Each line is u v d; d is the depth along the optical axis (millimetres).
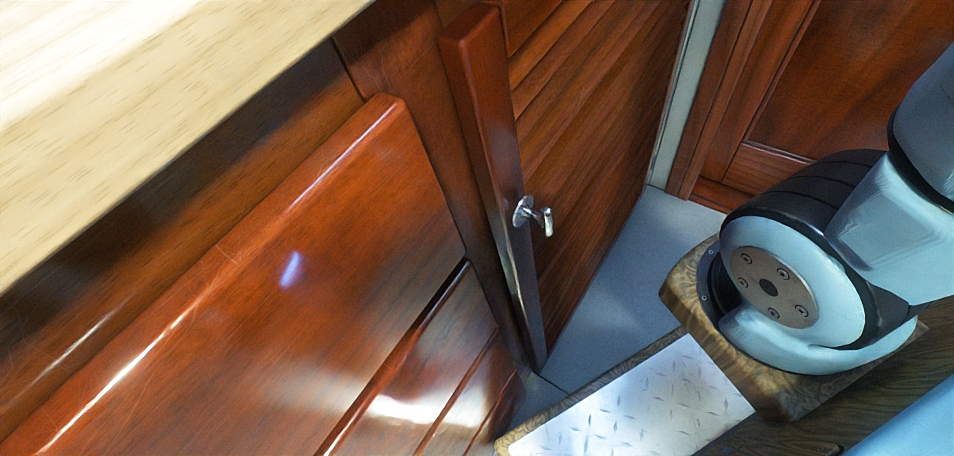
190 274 152
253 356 176
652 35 511
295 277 178
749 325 343
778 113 857
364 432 291
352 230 196
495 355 494
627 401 683
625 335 907
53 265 124
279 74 136
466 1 229
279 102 162
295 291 181
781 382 362
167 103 113
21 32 109
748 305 347
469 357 417
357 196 190
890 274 241
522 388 730
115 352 138
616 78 469
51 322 129
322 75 173
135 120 108
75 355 139
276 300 174
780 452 304
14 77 96
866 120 773
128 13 106
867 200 228
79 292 132
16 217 97
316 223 176
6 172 93
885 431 256
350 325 226
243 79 127
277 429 209
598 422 672
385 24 189
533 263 469
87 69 98
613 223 831
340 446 271
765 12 643
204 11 111
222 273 151
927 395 266
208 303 148
